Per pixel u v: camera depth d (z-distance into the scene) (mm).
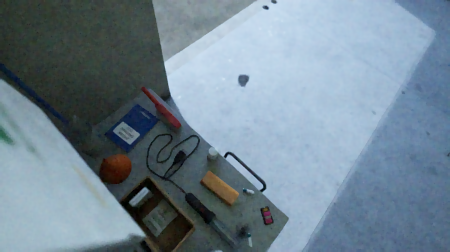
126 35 1288
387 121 2274
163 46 2446
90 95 1385
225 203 900
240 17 2800
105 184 888
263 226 874
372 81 2513
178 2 2816
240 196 918
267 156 1966
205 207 852
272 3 2999
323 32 2824
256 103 2217
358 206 1840
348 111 2284
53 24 957
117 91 1549
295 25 2833
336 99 2341
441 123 2331
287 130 2108
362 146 2108
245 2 2951
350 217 1792
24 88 970
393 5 3263
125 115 1028
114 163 860
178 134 1019
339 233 1728
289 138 2071
